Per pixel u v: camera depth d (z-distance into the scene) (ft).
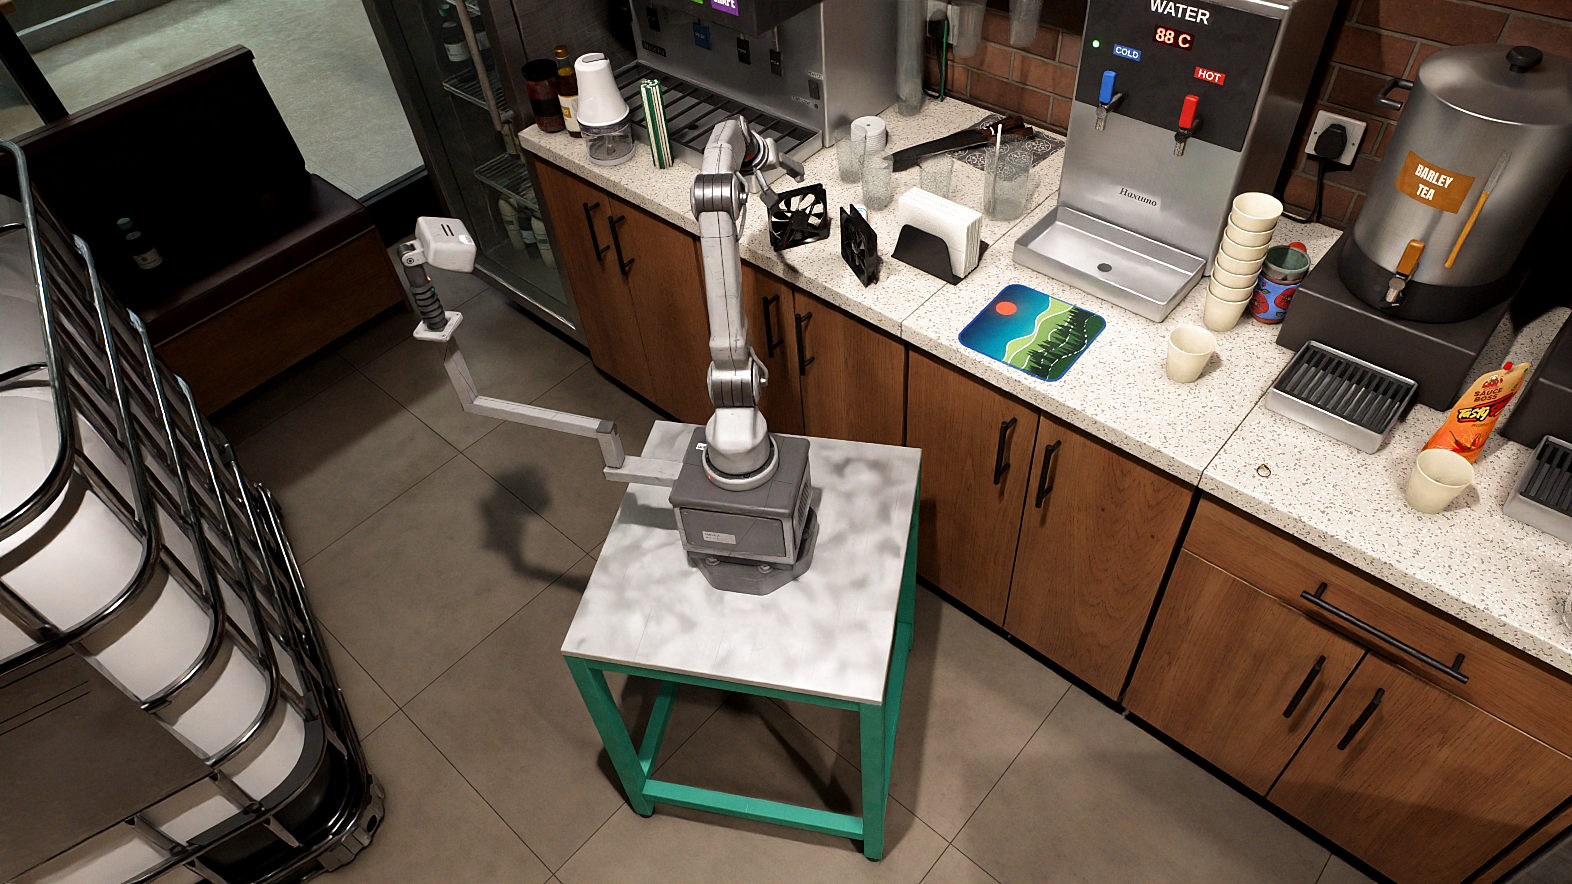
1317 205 6.271
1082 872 6.591
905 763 7.198
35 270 5.455
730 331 4.715
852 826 6.463
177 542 5.803
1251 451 5.147
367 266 10.617
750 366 4.908
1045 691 7.504
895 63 7.611
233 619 6.147
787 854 6.815
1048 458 5.749
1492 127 4.336
